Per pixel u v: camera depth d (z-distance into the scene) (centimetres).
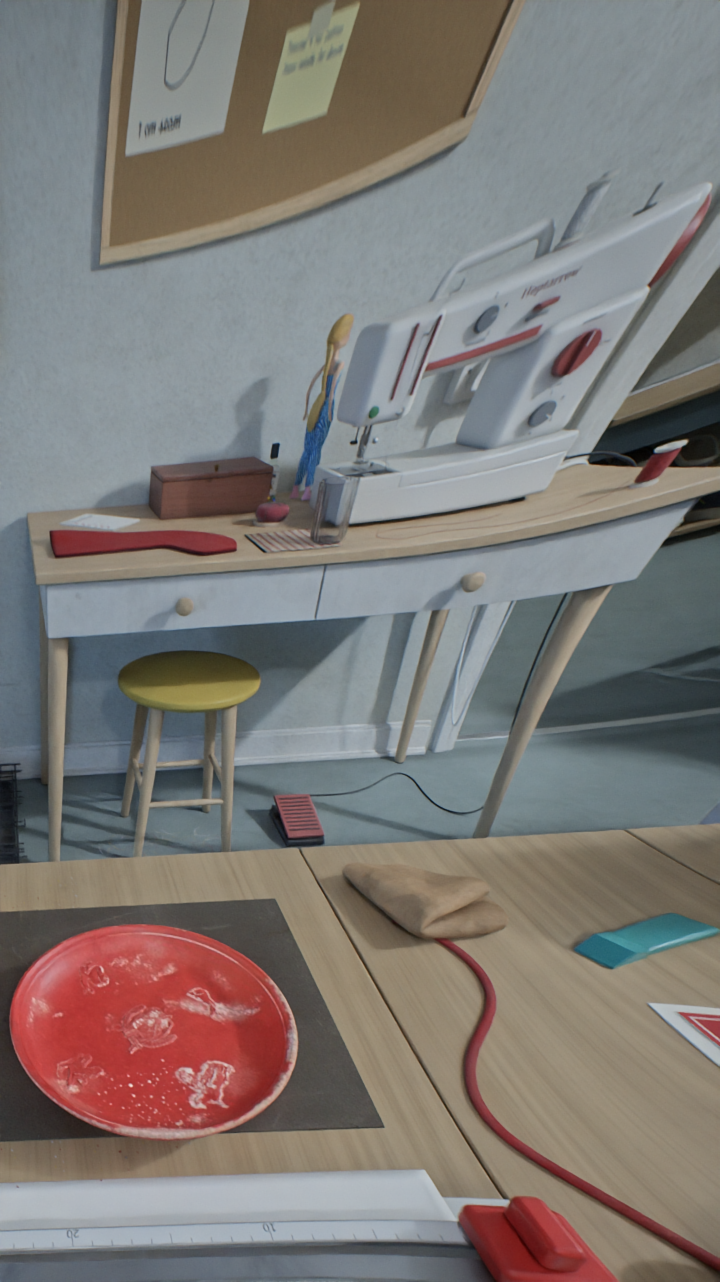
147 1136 41.0
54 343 166.4
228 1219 39.8
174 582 143.6
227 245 159.5
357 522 150.0
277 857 65.6
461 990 52.0
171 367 169.1
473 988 52.1
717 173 165.5
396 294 165.3
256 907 60.2
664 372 336.1
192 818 205.4
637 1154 42.6
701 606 286.5
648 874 60.7
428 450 156.8
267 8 148.4
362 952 55.6
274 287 162.9
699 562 318.5
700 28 158.0
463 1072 46.7
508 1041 48.4
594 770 210.4
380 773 217.6
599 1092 45.4
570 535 140.7
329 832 195.8
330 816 201.6
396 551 139.4
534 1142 42.9
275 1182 41.6
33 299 162.4
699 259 168.8
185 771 226.2
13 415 174.0
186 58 149.2
